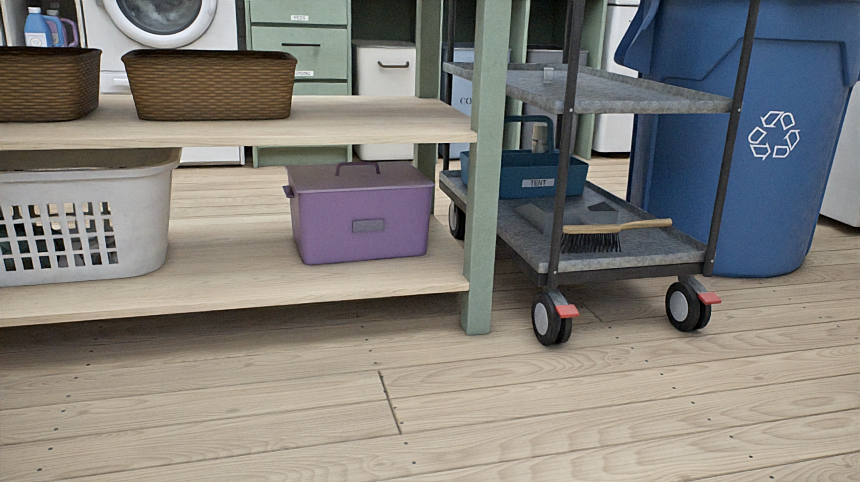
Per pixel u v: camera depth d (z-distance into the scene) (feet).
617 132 11.975
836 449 4.252
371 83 10.642
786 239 6.831
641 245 5.866
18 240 4.807
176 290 4.999
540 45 12.785
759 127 6.367
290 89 5.151
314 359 5.044
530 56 11.224
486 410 4.501
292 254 5.783
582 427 4.364
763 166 6.489
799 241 6.957
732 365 5.210
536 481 3.852
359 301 6.040
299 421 4.304
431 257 5.847
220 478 3.772
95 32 9.317
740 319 6.001
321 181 5.578
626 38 7.251
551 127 7.353
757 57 6.168
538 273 5.204
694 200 6.812
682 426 4.419
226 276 5.281
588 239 5.664
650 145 7.051
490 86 4.856
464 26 12.530
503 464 3.982
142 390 4.566
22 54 5.251
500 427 4.328
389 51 10.540
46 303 4.712
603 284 6.631
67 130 4.484
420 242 5.802
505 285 6.512
